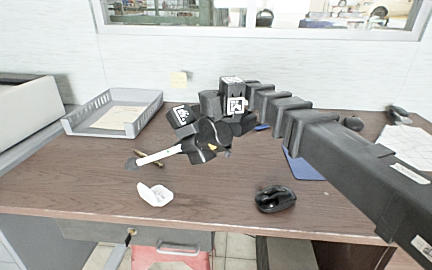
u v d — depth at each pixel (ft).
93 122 3.005
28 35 3.416
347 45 3.108
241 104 1.389
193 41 3.253
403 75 3.231
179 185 2.006
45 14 3.251
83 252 3.779
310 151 0.910
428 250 0.547
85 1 3.125
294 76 3.367
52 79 3.180
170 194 1.842
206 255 2.712
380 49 3.097
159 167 2.222
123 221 1.731
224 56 3.316
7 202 1.807
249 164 2.283
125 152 2.436
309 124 0.926
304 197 1.901
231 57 3.314
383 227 0.648
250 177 2.112
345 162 0.750
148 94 3.588
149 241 2.037
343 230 1.627
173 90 3.636
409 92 3.337
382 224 0.650
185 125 1.645
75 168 2.190
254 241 4.269
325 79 3.350
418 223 0.561
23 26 3.359
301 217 1.721
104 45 3.389
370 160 0.715
